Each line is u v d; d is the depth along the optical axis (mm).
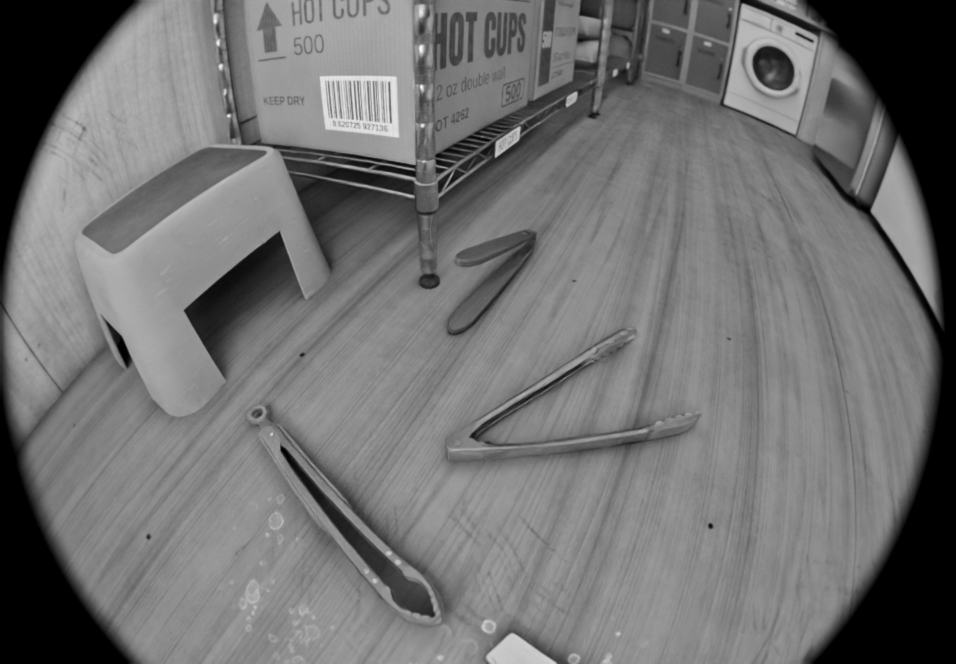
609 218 805
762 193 1034
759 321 606
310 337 552
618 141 1179
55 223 363
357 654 283
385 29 421
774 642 258
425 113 441
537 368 526
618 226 784
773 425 458
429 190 514
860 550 305
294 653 274
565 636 301
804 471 403
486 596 332
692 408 483
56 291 398
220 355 522
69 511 314
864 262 825
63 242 388
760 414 472
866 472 384
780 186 1122
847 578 284
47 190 329
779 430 452
